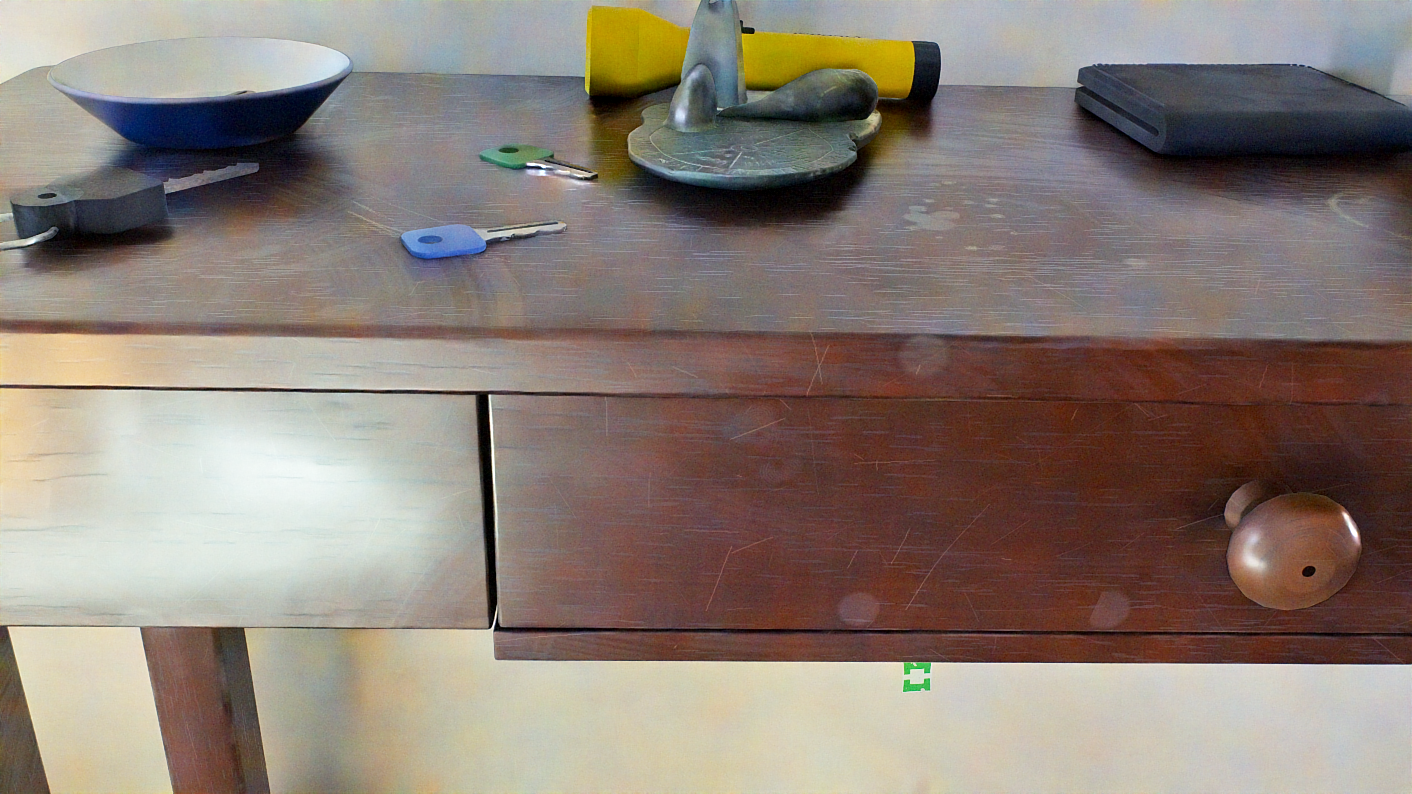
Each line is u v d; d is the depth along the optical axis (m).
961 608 0.416
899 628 0.419
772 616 0.415
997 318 0.352
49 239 0.384
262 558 0.403
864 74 0.496
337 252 0.383
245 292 0.353
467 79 0.590
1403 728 0.820
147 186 0.399
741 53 0.515
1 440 0.382
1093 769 0.827
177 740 0.689
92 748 0.797
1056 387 0.347
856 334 0.341
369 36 0.613
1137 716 0.809
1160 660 0.430
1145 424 0.388
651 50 0.546
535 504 0.394
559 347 0.338
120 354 0.335
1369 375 0.348
